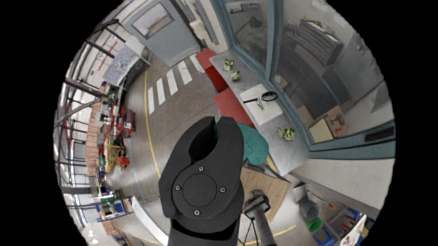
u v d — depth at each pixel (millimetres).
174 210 56
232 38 560
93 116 3540
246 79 626
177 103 1991
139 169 2114
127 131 2237
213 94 1793
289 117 523
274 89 524
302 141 492
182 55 2087
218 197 63
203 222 61
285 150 516
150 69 2717
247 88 616
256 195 481
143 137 2182
